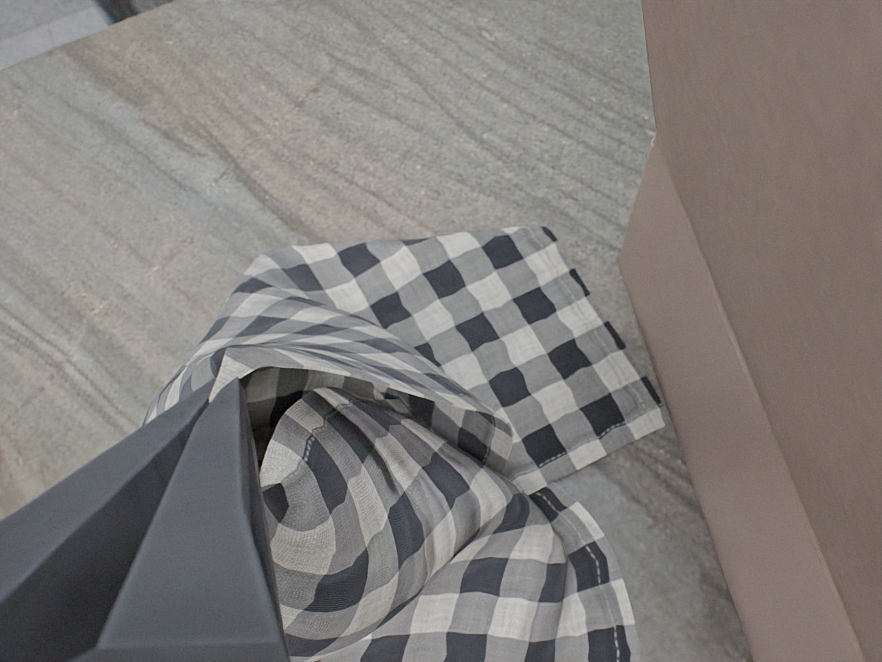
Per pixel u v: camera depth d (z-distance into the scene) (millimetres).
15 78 388
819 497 151
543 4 377
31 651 69
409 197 334
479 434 244
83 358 314
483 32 372
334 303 305
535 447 278
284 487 118
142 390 305
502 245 307
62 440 299
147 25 396
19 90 384
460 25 376
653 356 284
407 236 325
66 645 74
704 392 232
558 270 306
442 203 331
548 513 268
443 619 233
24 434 301
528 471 274
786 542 192
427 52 370
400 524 169
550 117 346
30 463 296
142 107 371
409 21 380
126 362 311
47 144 366
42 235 343
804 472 159
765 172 109
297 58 376
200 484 82
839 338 98
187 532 74
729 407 212
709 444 238
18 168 362
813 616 185
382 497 165
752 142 110
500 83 357
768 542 205
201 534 73
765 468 195
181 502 79
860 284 83
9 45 1390
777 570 203
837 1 65
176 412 100
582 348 294
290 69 373
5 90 385
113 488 82
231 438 92
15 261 338
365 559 150
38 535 74
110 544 81
